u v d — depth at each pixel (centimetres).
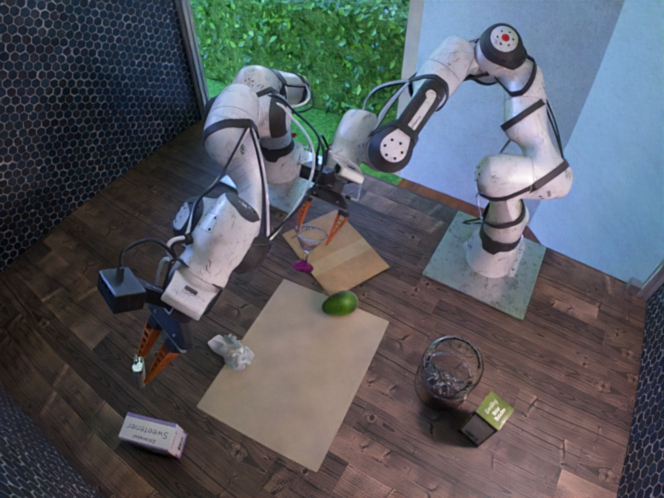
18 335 103.3
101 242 127.6
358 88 294.0
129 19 123.8
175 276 58.9
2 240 115.3
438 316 110.5
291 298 114.0
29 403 90.3
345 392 96.1
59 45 106.7
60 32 105.0
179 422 90.3
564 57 171.6
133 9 123.2
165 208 138.3
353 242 127.3
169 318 63.1
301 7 272.1
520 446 86.6
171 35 142.2
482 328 107.9
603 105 169.2
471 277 118.2
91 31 113.9
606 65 160.9
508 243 108.5
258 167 81.2
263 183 75.5
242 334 106.5
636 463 76.2
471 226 132.0
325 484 82.1
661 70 133.7
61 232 130.6
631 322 107.9
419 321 109.5
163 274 119.3
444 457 85.7
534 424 89.9
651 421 79.1
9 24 90.6
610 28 151.1
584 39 160.9
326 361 101.5
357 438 88.9
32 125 110.4
